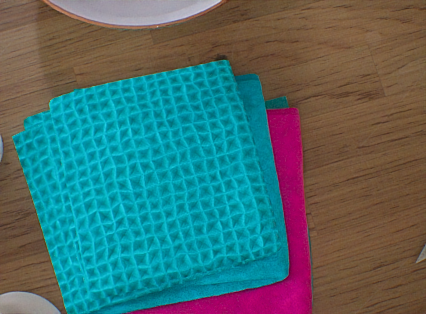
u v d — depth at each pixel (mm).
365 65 701
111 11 632
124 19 619
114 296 637
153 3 641
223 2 603
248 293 652
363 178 683
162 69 696
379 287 667
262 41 703
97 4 635
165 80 678
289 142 669
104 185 648
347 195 680
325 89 697
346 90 697
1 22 700
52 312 638
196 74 681
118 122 659
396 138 690
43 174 669
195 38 702
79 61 695
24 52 695
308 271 653
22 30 699
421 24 710
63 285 650
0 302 637
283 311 648
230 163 650
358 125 692
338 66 701
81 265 643
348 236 674
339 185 682
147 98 668
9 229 668
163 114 661
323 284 666
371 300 665
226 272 645
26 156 674
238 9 708
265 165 659
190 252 638
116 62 696
